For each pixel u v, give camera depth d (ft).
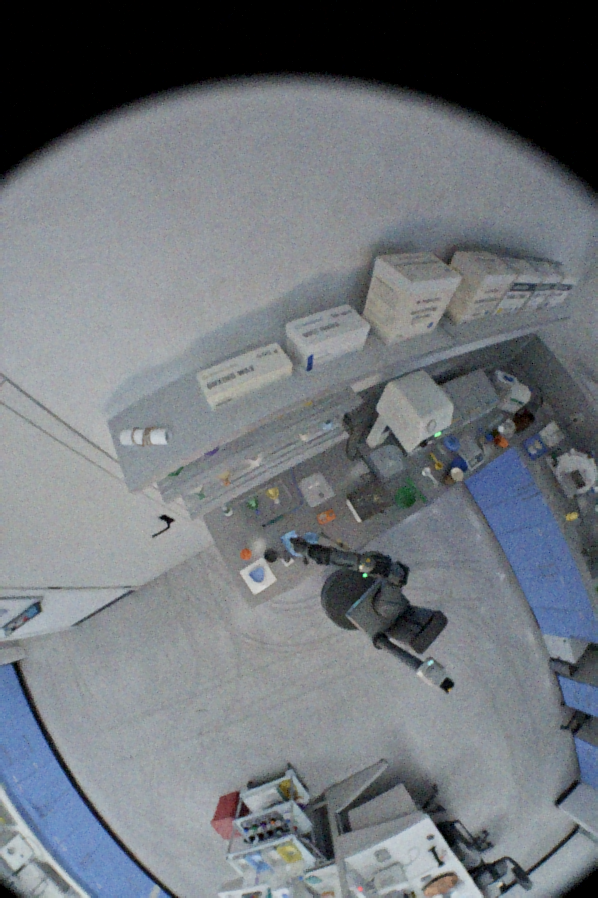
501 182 0.884
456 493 7.972
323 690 6.873
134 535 4.270
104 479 2.608
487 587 7.374
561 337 3.822
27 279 0.706
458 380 4.679
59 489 2.263
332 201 1.072
